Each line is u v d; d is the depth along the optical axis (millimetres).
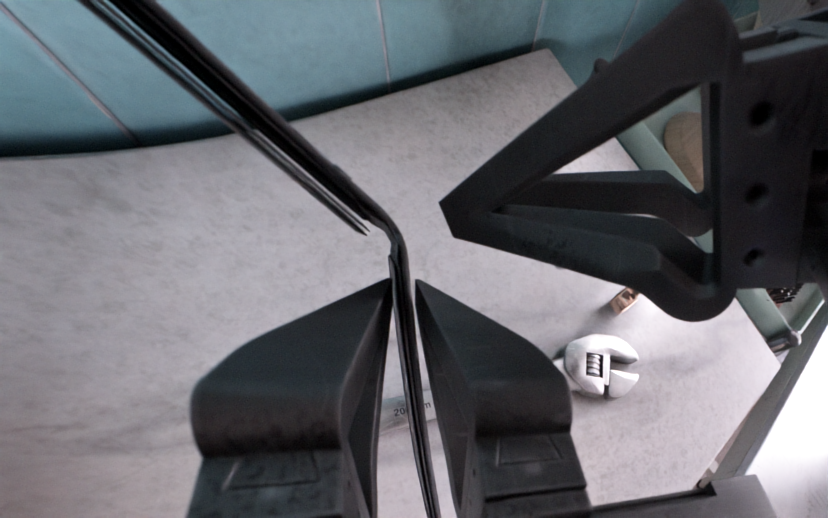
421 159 262
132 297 188
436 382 107
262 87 217
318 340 71
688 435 349
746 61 54
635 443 323
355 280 236
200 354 196
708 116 97
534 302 294
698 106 472
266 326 211
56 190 184
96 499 176
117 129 198
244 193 212
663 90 58
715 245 77
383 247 246
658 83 57
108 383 181
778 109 57
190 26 187
